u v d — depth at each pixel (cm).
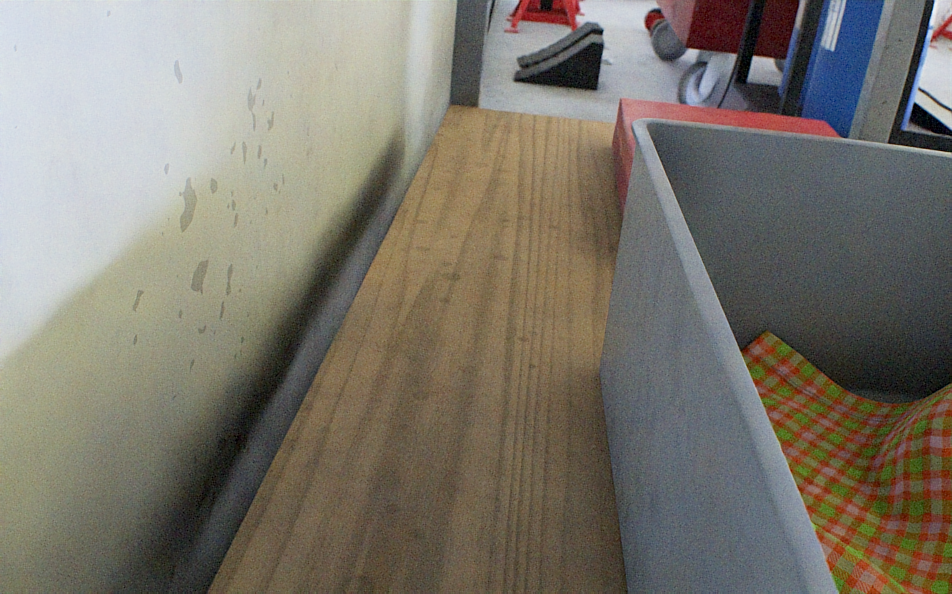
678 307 32.3
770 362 53.4
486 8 105.0
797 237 50.0
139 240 40.5
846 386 54.3
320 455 45.0
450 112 107.3
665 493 31.8
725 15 172.0
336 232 82.7
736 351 25.0
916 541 41.1
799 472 46.2
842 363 53.6
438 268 66.6
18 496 32.3
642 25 285.5
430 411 49.4
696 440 27.9
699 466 27.2
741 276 51.4
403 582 37.8
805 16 127.6
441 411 49.5
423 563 38.9
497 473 45.0
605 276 68.1
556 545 40.7
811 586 16.8
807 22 127.7
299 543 39.3
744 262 51.0
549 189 85.3
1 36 27.5
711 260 51.0
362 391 50.6
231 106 50.4
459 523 41.4
